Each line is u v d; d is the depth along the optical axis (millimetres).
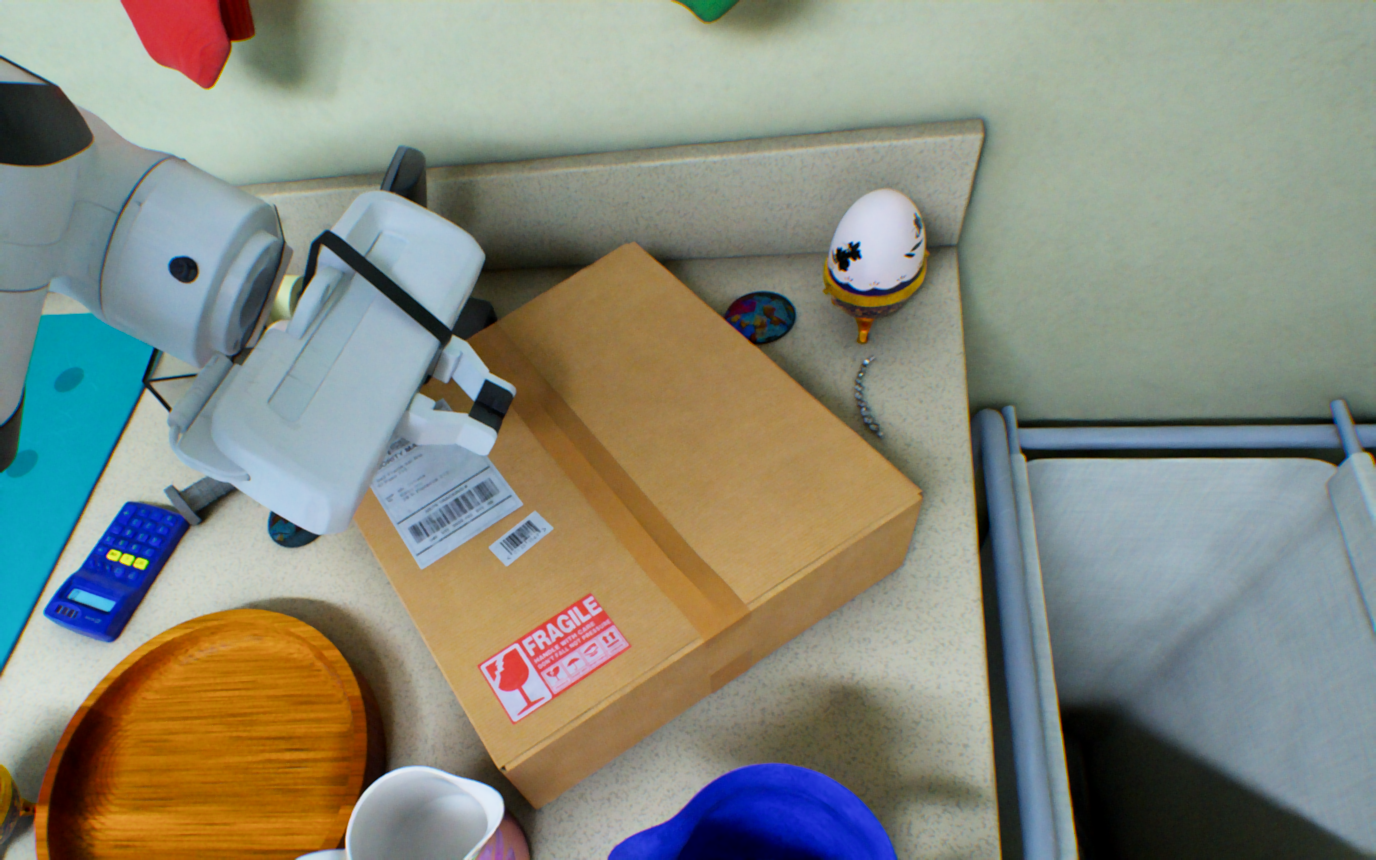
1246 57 532
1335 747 667
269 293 450
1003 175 627
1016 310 729
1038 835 540
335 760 553
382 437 397
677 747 517
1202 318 702
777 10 558
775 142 628
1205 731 858
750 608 463
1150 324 716
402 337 428
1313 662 698
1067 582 877
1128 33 532
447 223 473
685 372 554
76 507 734
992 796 465
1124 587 868
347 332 421
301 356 404
